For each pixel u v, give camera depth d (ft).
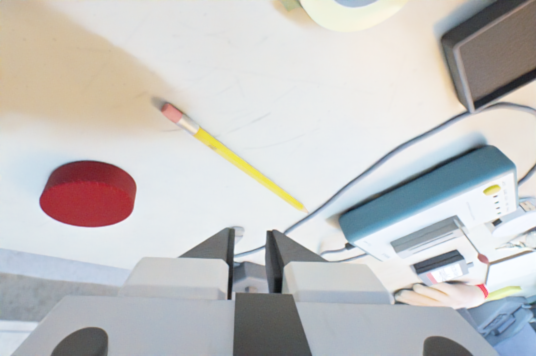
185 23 0.409
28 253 0.818
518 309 2.908
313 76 0.513
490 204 0.810
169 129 0.546
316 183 0.765
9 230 0.689
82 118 0.495
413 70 0.542
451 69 0.539
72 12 0.374
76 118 0.493
